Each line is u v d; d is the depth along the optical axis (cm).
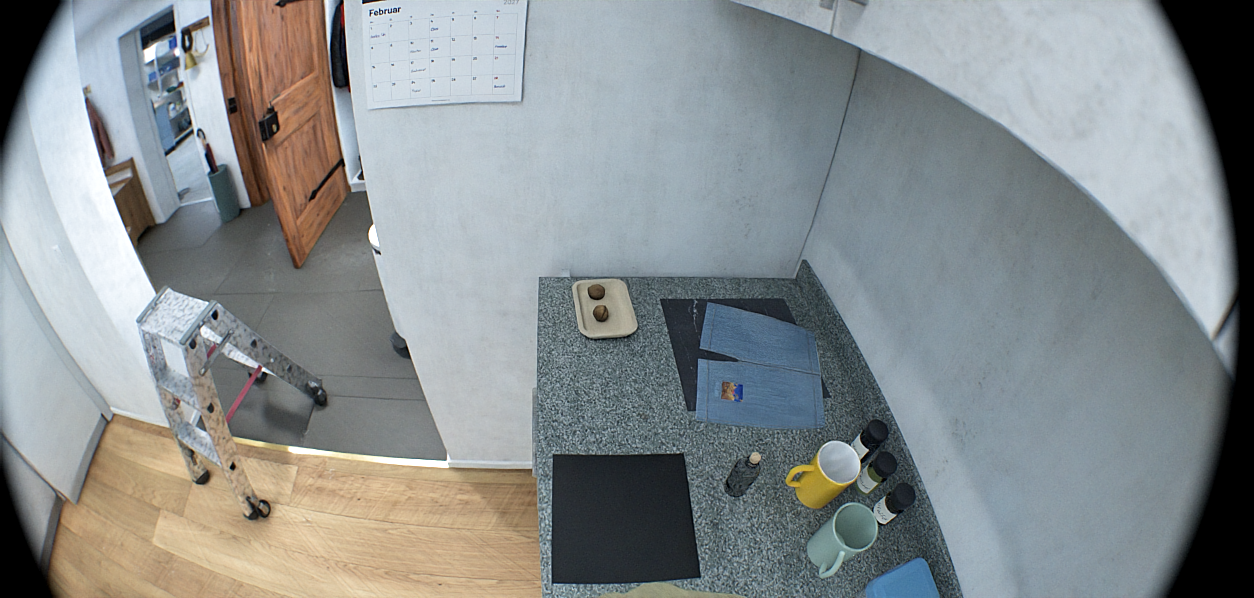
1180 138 5.1
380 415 172.2
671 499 64.6
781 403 79.4
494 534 141.9
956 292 55.9
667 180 91.3
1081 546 24.7
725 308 97.5
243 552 111.7
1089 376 29.6
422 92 71.9
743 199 95.7
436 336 114.6
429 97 72.8
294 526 127.1
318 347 194.5
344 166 286.6
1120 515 20.0
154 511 106.3
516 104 77.2
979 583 40.8
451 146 81.1
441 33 64.8
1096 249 28.5
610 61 73.4
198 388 98.2
